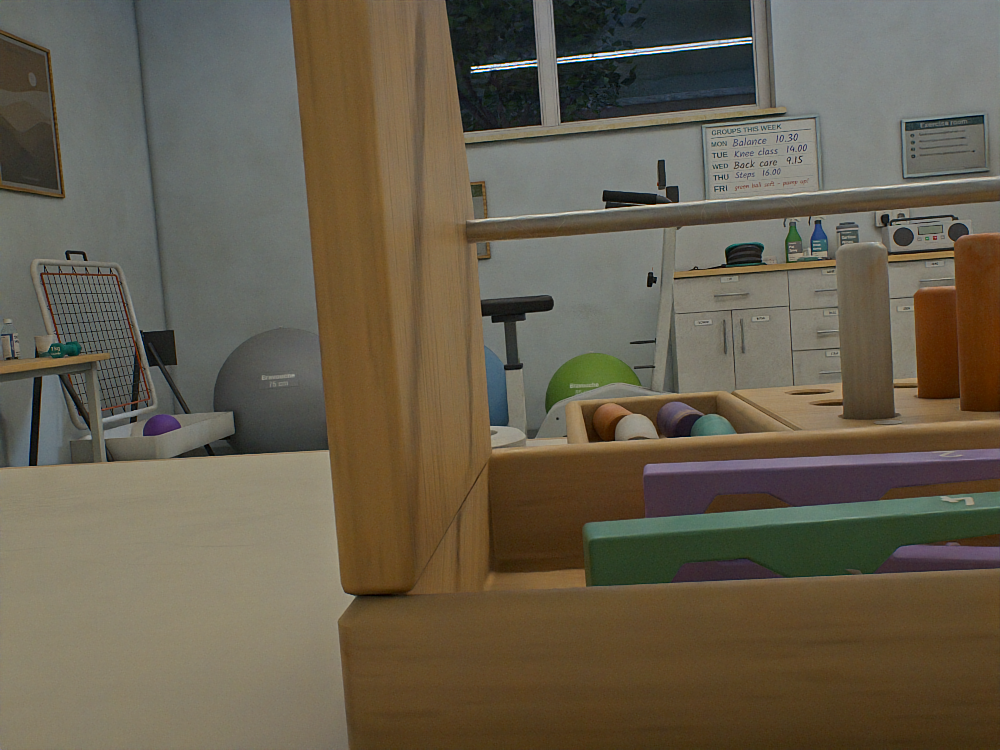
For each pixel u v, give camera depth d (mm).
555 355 5421
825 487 240
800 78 5138
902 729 141
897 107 5088
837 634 140
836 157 5146
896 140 5101
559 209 5354
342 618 150
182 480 540
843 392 382
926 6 5030
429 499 170
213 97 5554
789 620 141
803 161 5160
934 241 4822
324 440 4933
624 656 144
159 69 5581
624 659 144
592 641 144
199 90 5561
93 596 321
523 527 287
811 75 5130
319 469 542
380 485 150
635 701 144
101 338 4989
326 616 282
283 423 4794
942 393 416
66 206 4750
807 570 187
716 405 499
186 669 248
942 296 412
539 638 145
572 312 5390
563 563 279
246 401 4799
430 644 146
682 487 246
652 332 5342
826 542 187
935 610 139
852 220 5161
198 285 5655
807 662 141
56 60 4746
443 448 189
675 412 457
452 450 200
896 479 237
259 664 248
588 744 145
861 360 373
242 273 5615
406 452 152
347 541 151
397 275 155
